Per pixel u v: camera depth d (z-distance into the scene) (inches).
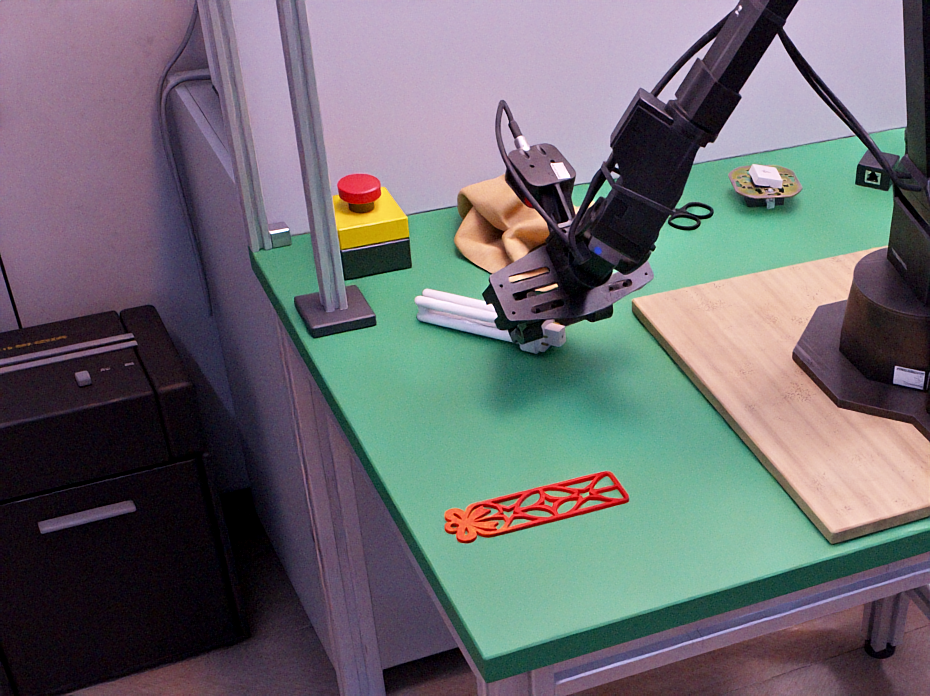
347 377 54.22
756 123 67.74
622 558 48.14
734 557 48.53
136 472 80.07
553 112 62.87
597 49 62.00
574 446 52.17
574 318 55.44
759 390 54.27
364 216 58.15
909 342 53.07
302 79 50.64
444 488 50.08
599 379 55.14
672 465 51.76
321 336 55.98
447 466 50.93
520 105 61.99
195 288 86.05
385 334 56.34
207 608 87.65
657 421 53.52
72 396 76.71
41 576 81.17
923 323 52.57
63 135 77.51
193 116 74.29
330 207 53.75
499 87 61.09
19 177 77.76
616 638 46.60
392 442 51.67
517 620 45.79
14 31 73.42
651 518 49.66
